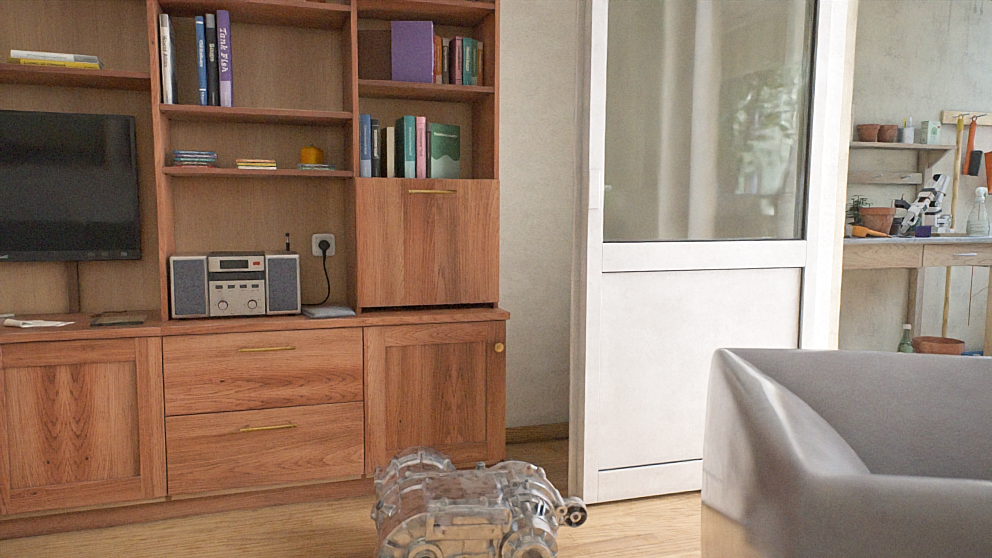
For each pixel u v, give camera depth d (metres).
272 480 2.340
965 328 3.740
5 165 2.276
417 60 2.518
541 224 2.979
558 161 2.974
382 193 2.435
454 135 2.656
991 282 3.201
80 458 2.171
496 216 2.565
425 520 1.790
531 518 1.870
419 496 1.875
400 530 1.774
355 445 2.411
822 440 0.858
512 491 1.955
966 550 0.682
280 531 2.212
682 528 2.247
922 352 3.288
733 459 1.027
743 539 0.914
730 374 1.166
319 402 2.361
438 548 1.788
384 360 2.412
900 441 1.186
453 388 2.504
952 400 1.207
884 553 0.696
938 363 1.270
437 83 2.611
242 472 2.309
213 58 2.304
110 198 2.372
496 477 1.989
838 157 2.701
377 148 2.488
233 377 2.271
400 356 2.436
